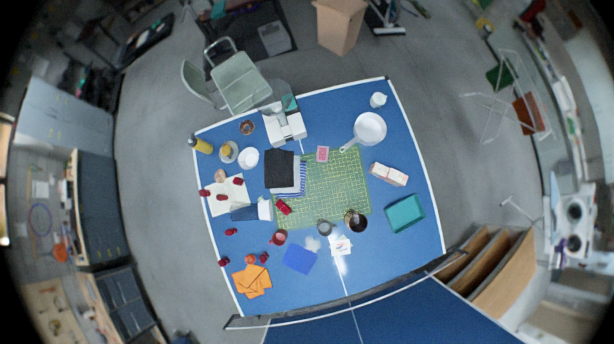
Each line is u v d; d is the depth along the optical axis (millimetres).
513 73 1115
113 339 713
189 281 1734
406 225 1086
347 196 1125
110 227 1507
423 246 1080
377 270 1063
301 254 1076
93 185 1364
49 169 753
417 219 1085
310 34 2154
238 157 1161
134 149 1956
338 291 1046
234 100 1492
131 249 1761
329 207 1117
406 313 993
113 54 2029
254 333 1655
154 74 2122
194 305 1687
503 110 2040
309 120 1192
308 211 1114
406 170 1148
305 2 2262
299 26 2178
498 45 1949
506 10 1546
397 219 1103
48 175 727
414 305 1039
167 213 1845
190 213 1849
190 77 1188
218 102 2023
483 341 441
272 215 1094
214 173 1147
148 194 1873
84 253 928
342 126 1186
